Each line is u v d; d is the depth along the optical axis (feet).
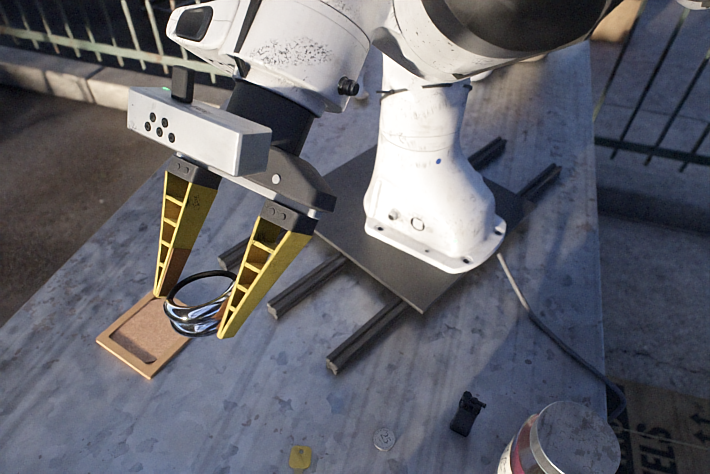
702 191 6.102
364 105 3.314
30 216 6.112
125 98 7.713
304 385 1.869
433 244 2.228
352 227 2.358
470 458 1.692
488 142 3.040
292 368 1.918
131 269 2.253
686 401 4.456
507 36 0.751
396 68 1.891
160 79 7.761
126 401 1.807
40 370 1.887
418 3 0.872
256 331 2.033
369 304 2.144
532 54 0.821
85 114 7.770
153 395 1.826
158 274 1.105
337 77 0.949
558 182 2.777
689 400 4.464
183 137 0.847
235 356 1.949
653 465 4.051
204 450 1.690
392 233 2.292
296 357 1.952
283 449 1.699
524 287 2.232
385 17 0.995
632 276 5.652
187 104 0.865
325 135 3.052
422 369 1.928
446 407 1.820
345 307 2.130
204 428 1.744
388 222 2.326
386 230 2.305
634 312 5.291
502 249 2.397
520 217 2.436
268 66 0.893
